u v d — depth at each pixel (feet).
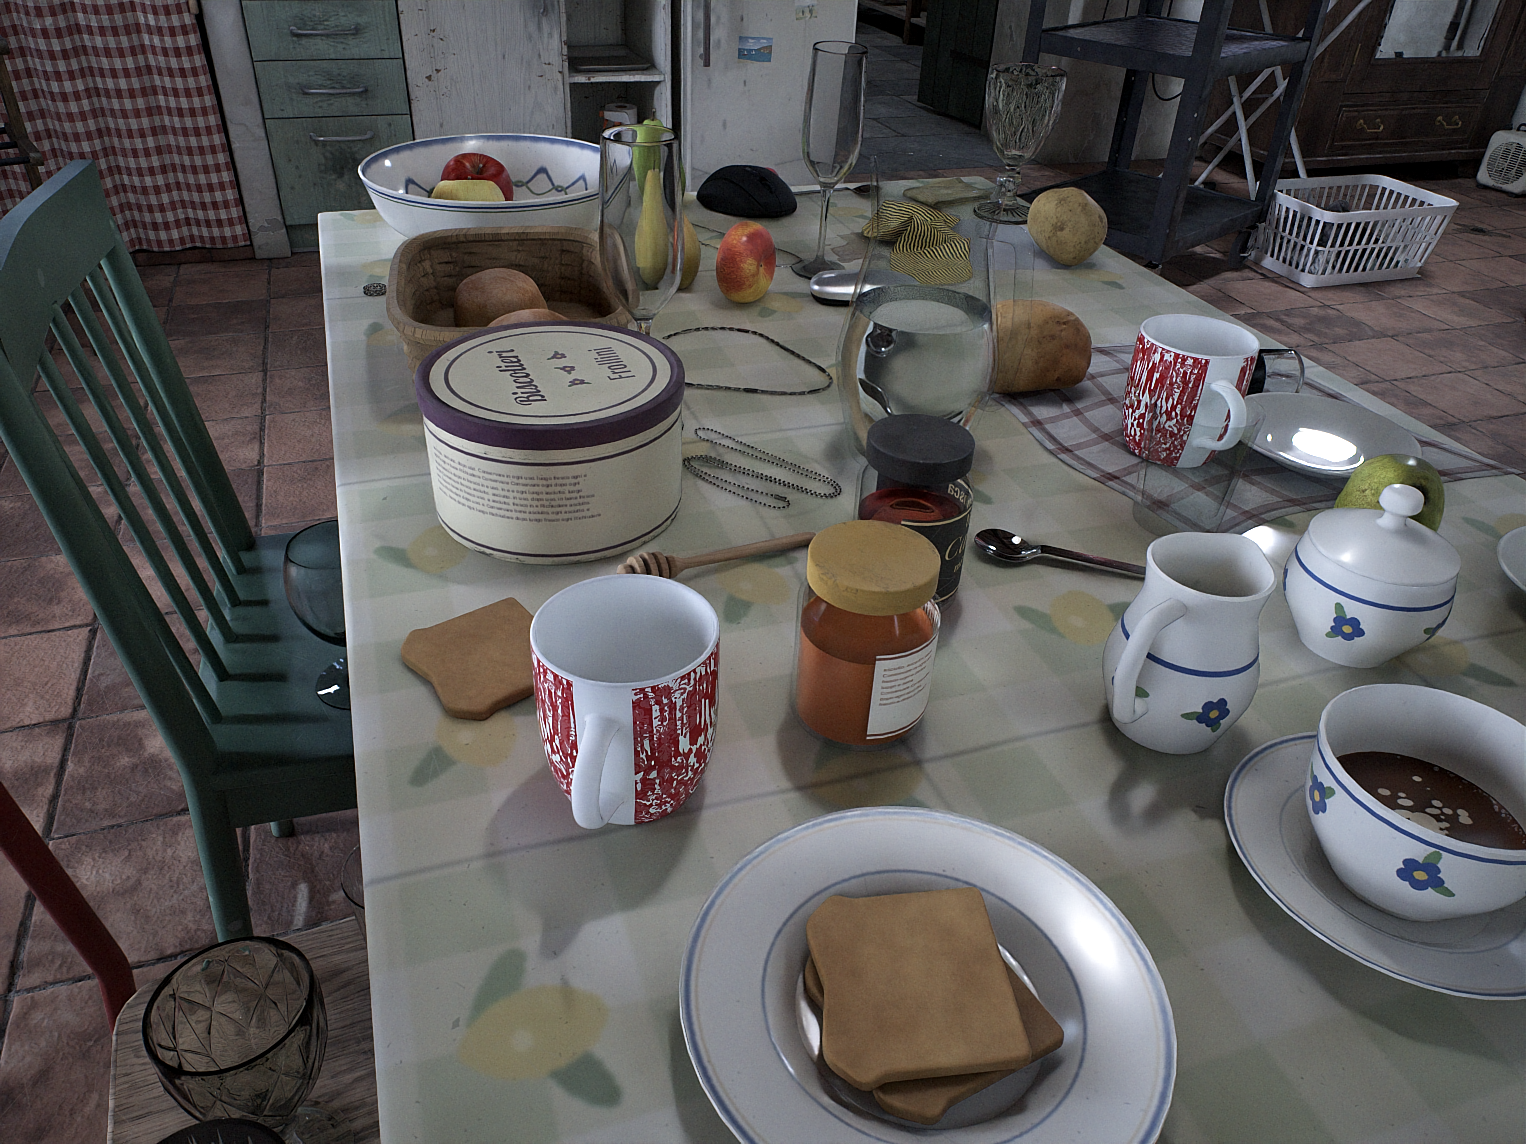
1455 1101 1.404
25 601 6.325
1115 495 2.647
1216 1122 1.369
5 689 5.705
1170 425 2.685
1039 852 1.628
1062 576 2.353
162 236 10.581
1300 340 10.363
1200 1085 1.409
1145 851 1.728
